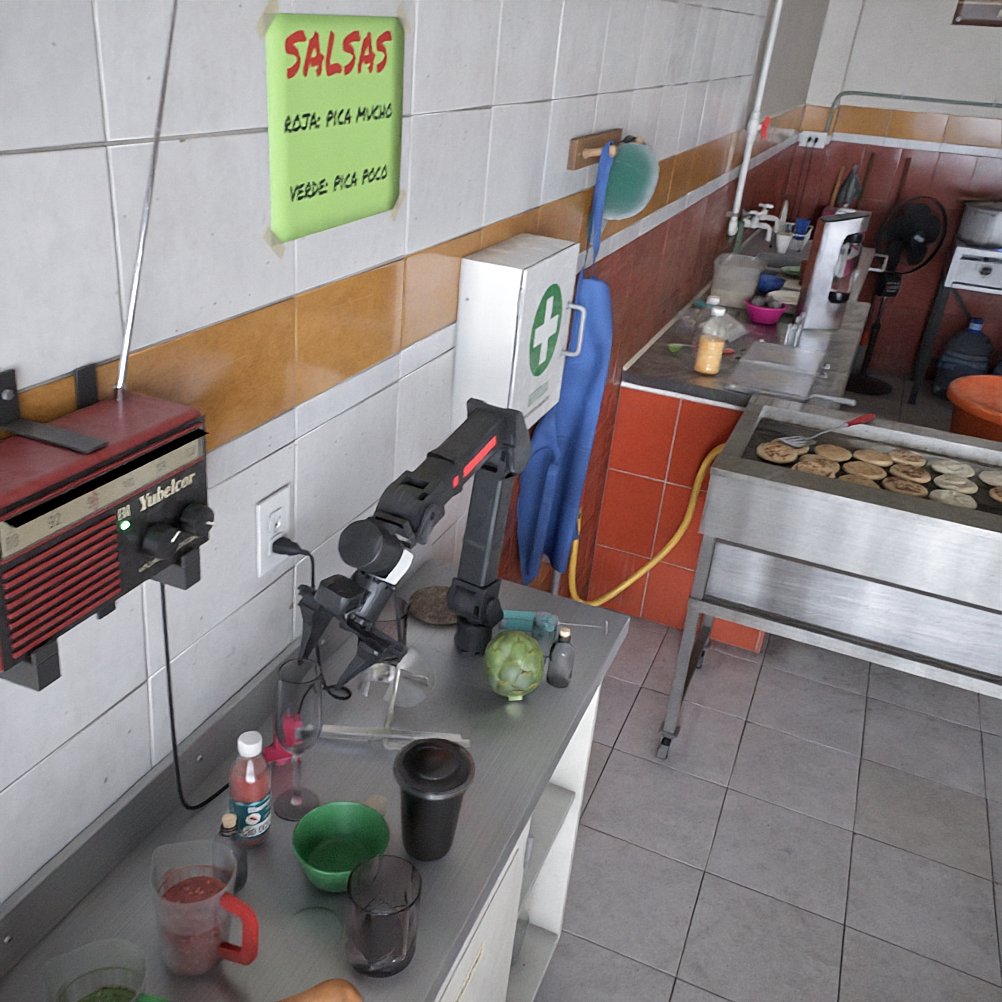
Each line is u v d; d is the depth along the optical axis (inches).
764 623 101.16
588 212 94.24
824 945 91.58
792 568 98.92
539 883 82.44
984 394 157.02
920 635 96.57
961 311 243.60
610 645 67.31
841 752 116.15
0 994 41.46
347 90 50.11
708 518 98.55
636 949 89.05
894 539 92.35
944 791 111.98
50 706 41.15
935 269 242.28
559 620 69.52
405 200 58.84
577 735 75.28
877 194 240.98
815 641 99.78
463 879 48.29
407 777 47.01
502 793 53.68
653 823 102.86
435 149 60.94
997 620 93.27
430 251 63.73
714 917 93.03
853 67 233.64
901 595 95.78
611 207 93.71
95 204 36.61
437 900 47.06
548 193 82.24
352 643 64.83
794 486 93.80
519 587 73.07
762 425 111.72
